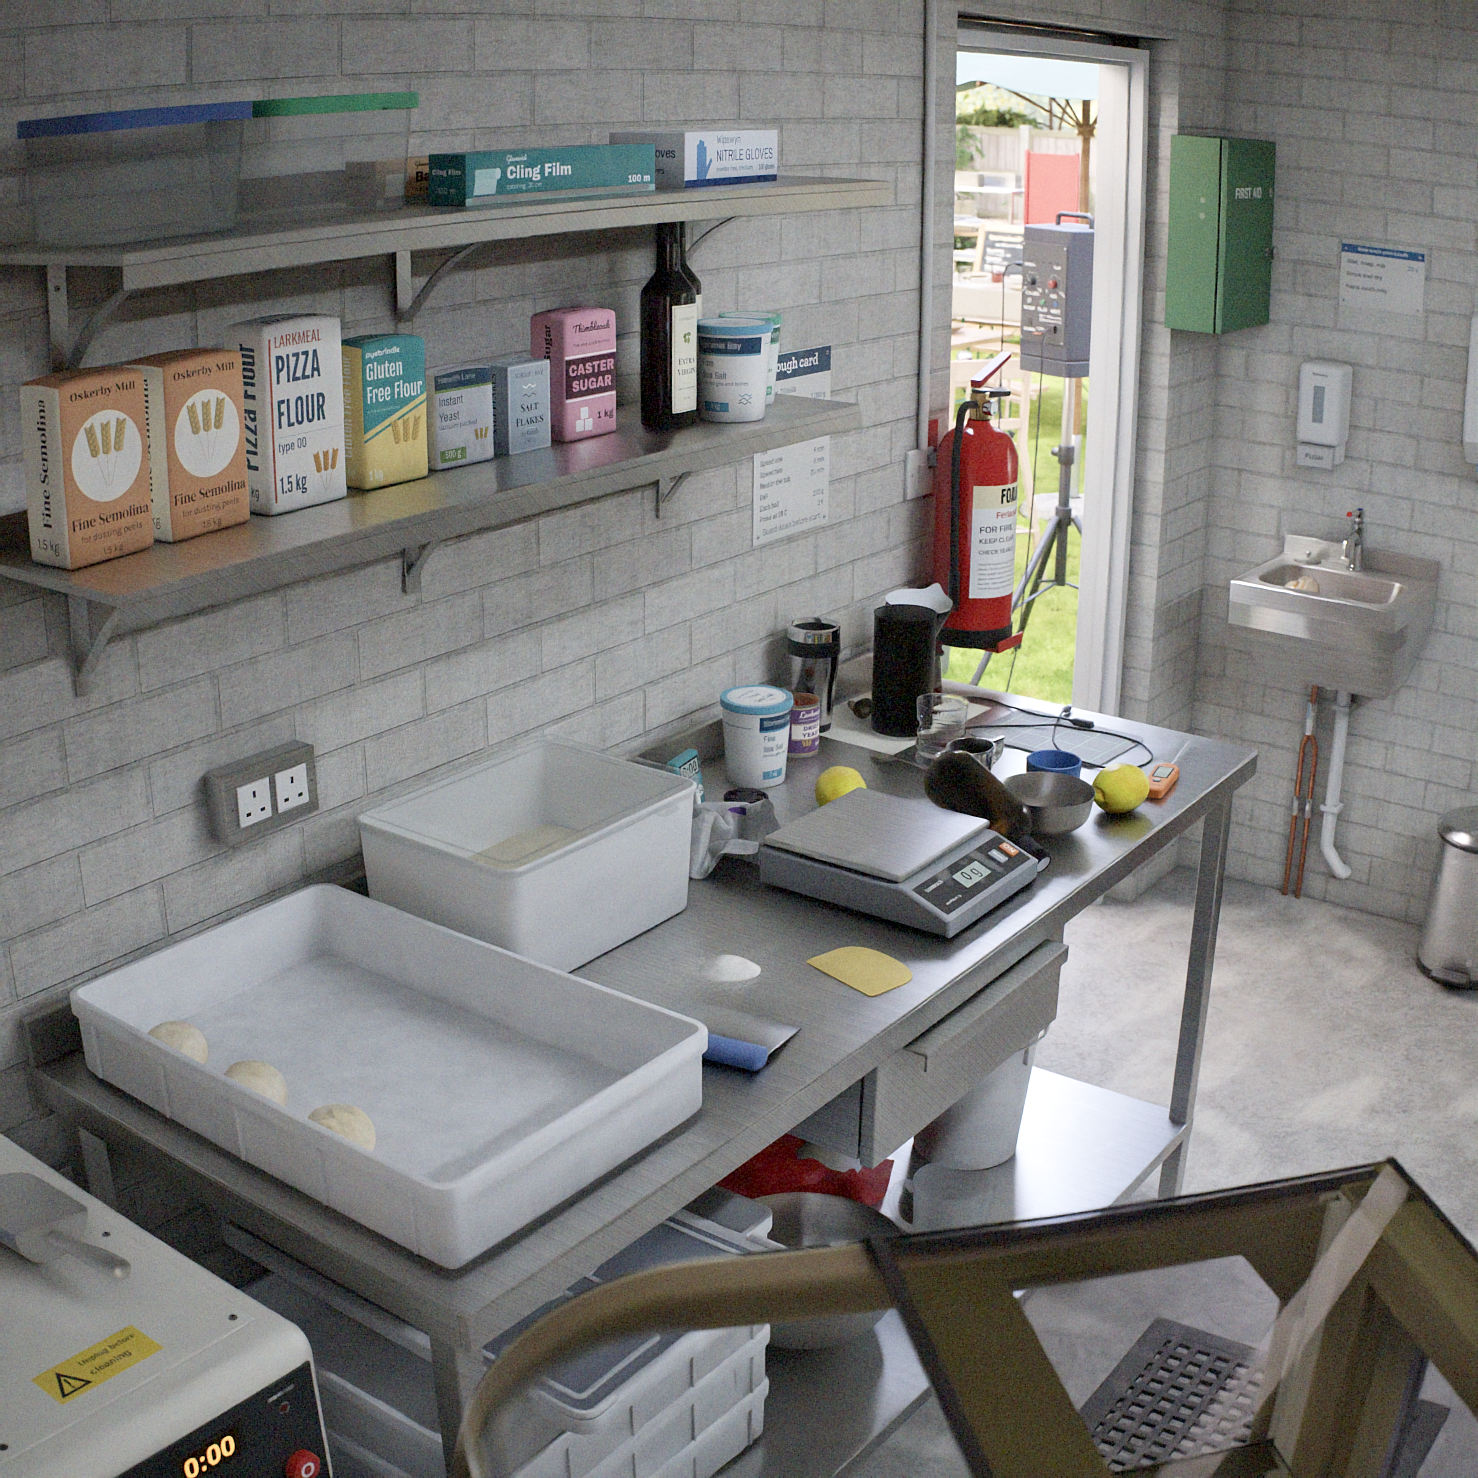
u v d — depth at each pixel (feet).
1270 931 14.483
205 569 5.761
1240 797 15.225
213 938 6.905
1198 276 13.037
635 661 9.065
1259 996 13.439
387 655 7.691
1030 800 8.922
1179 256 13.080
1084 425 34.962
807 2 9.051
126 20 5.895
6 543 6.010
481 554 8.028
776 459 9.656
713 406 8.095
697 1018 6.980
